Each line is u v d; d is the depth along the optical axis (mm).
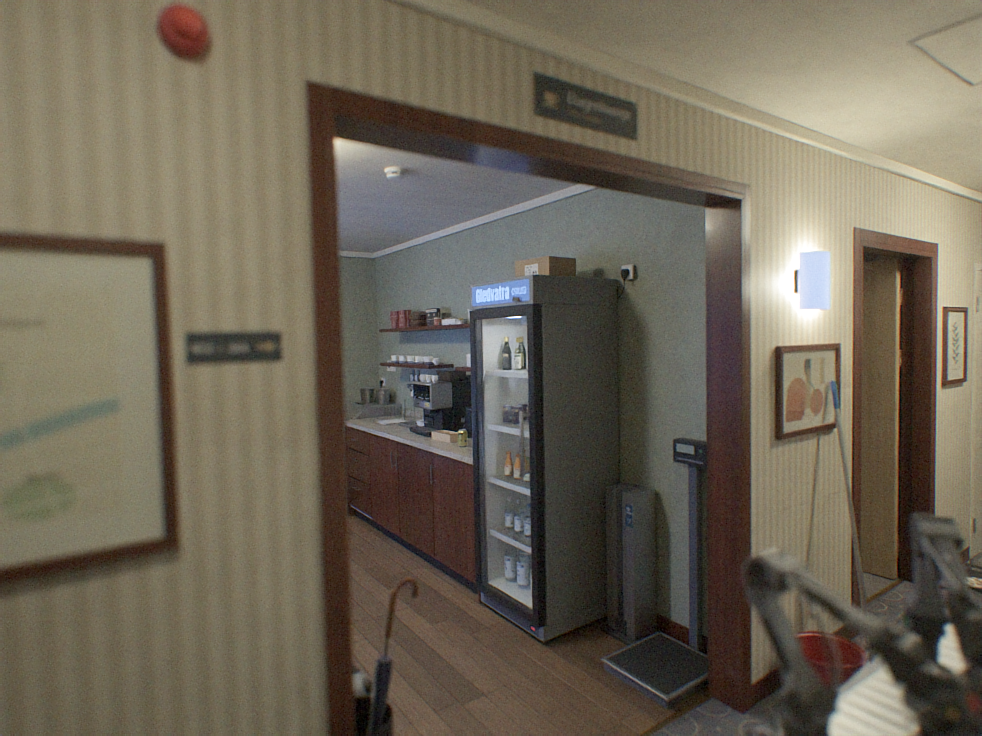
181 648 1243
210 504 1269
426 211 4146
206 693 1273
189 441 1242
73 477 1118
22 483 1074
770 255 2523
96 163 1137
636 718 2454
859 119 2521
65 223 1111
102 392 1141
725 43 1836
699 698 2577
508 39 1677
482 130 1638
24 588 1089
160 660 1221
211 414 1265
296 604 1381
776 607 1254
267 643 1345
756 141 2440
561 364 3052
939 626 1496
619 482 3360
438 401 4359
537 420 2967
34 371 1080
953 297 3778
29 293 1073
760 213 2470
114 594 1171
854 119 2520
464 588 3770
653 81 2010
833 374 2850
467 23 1587
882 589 3623
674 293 2988
